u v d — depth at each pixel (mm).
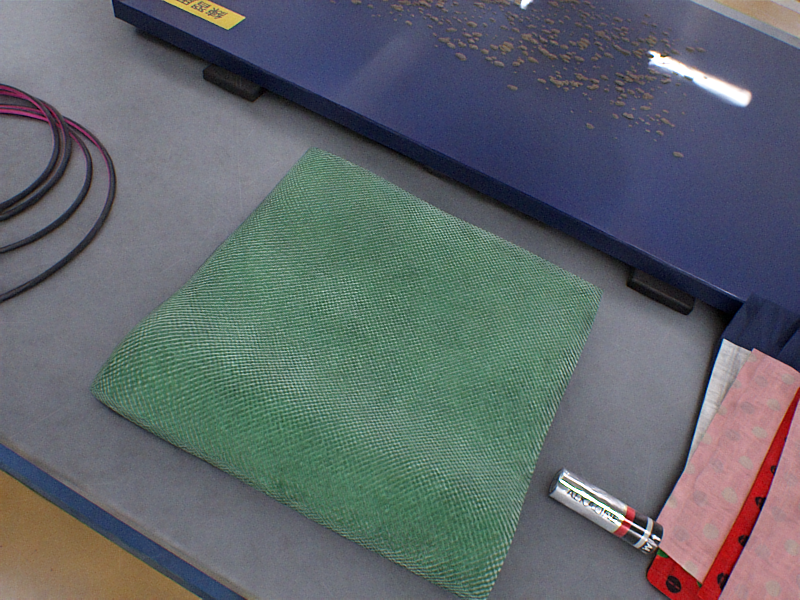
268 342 267
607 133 393
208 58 381
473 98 388
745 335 326
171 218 314
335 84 370
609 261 355
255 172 344
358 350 275
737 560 250
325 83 368
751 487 270
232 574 222
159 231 307
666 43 483
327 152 344
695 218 359
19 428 238
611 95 421
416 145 354
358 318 285
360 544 230
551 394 273
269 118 373
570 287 315
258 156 352
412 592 230
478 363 278
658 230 346
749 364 314
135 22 387
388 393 264
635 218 348
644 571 251
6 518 876
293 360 263
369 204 321
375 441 239
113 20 404
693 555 253
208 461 238
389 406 258
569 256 351
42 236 292
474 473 236
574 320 302
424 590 231
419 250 310
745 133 426
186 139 349
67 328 267
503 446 253
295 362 262
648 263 338
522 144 369
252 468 234
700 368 320
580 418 289
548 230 360
